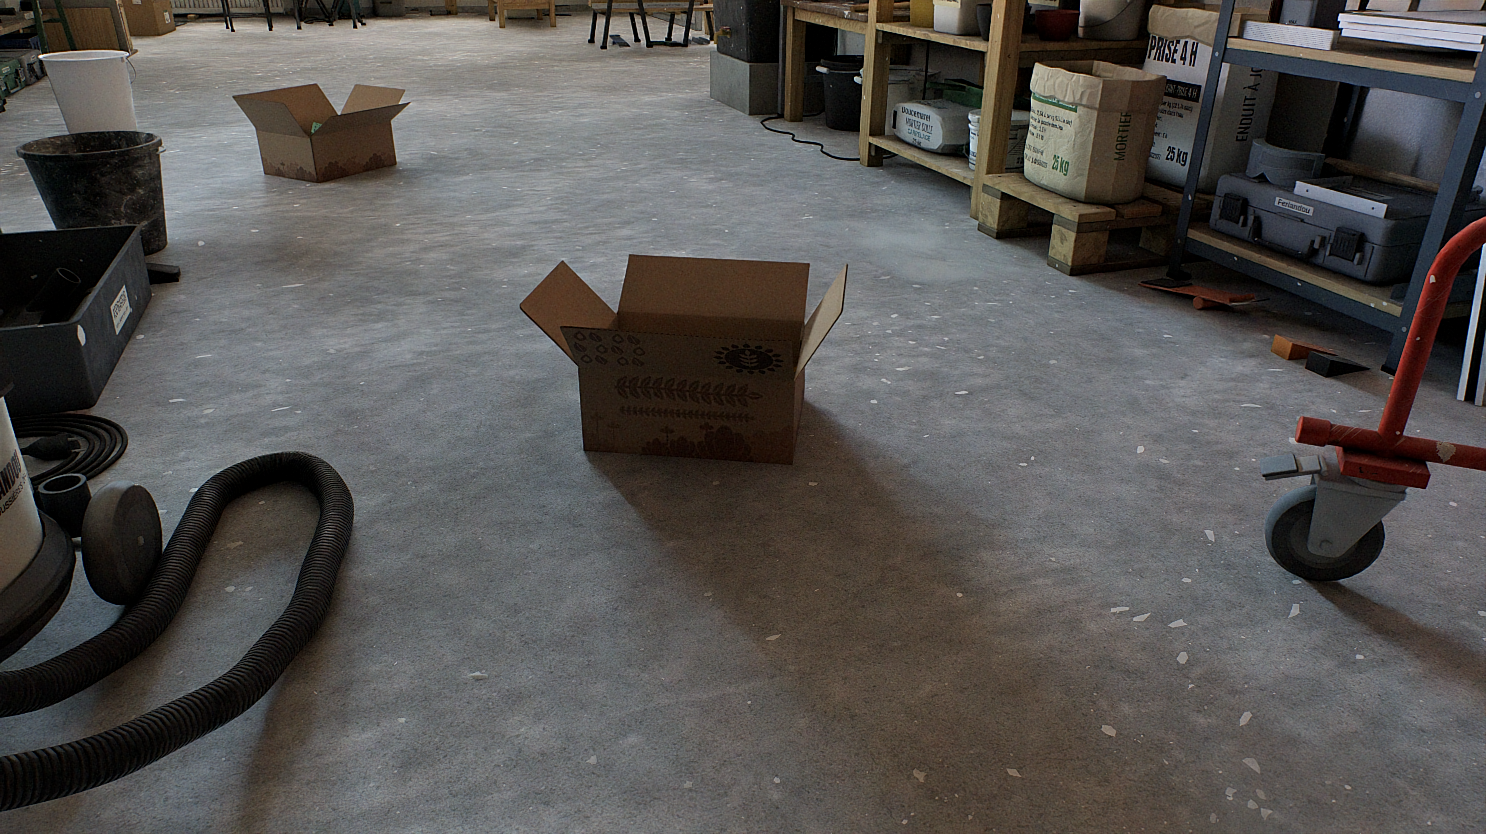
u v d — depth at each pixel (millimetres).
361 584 1199
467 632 1121
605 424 1483
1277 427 1607
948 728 996
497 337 1913
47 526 1092
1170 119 2441
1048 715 1014
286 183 2998
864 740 980
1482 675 1076
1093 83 2202
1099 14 2672
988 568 1245
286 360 1802
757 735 984
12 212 2671
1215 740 985
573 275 1618
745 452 1476
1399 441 1130
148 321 1966
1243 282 2266
